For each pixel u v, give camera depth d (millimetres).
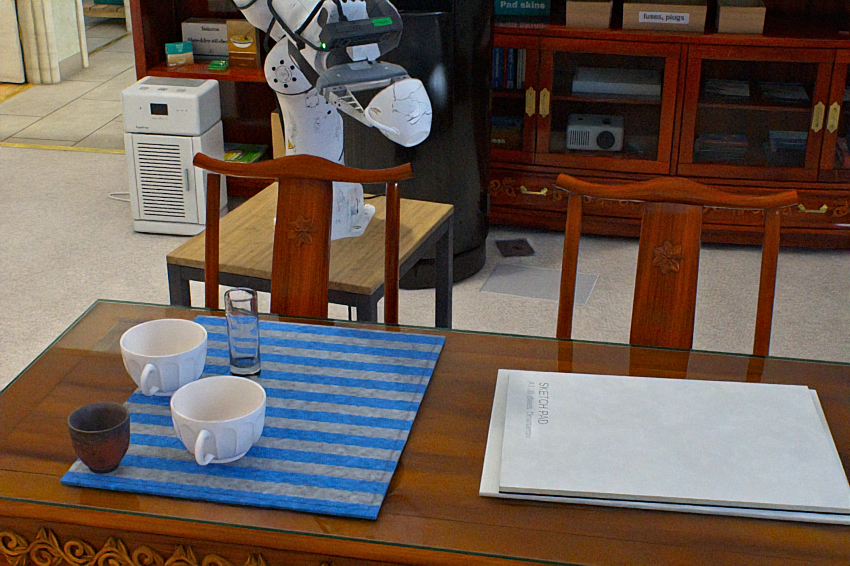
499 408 1615
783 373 1737
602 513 1413
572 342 1828
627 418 1571
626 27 3483
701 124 3885
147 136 3605
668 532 1379
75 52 5696
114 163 4409
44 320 3172
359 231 2277
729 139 3721
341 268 2133
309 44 1764
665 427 1550
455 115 3181
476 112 3231
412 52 3077
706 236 3616
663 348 1804
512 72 3691
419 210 2410
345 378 1698
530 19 3607
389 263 1970
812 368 1752
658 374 1734
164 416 1598
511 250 3619
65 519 1422
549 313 3221
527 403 1607
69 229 3787
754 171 3510
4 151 4540
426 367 1729
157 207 3694
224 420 1551
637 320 1909
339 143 2220
